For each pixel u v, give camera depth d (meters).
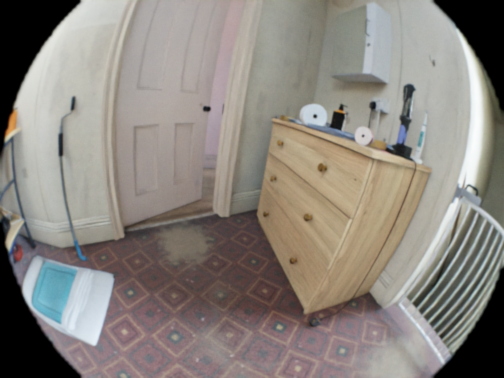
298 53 1.388
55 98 0.525
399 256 0.847
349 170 0.626
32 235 0.652
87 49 0.531
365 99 1.113
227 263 1.117
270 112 1.482
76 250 0.830
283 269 1.135
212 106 2.327
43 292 0.411
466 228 1.638
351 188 0.614
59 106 0.565
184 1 0.831
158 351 0.524
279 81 1.405
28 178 0.558
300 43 1.351
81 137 0.732
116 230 1.042
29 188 0.579
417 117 0.748
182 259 1.068
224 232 1.401
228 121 1.331
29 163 0.535
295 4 1.126
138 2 0.583
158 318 0.675
